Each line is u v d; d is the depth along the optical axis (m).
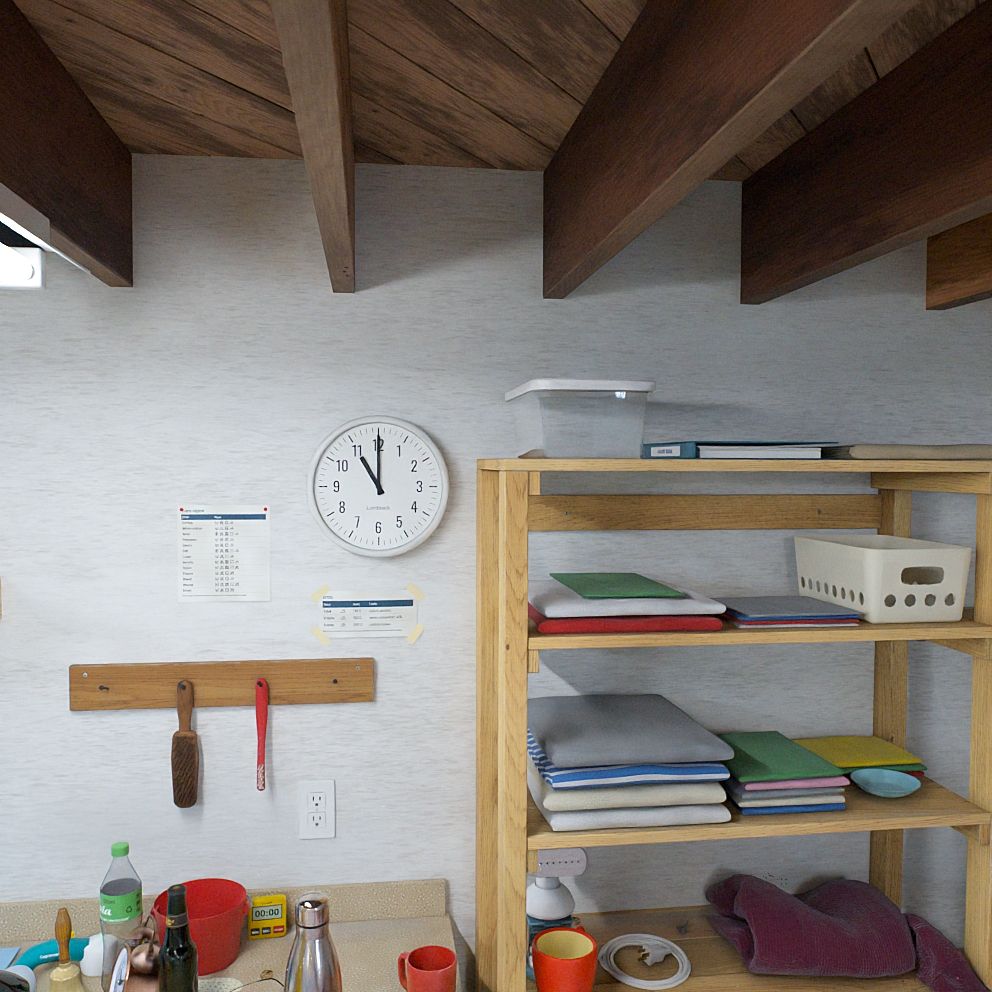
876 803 1.601
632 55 1.182
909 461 1.511
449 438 1.787
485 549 1.739
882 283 1.896
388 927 1.760
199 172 1.704
